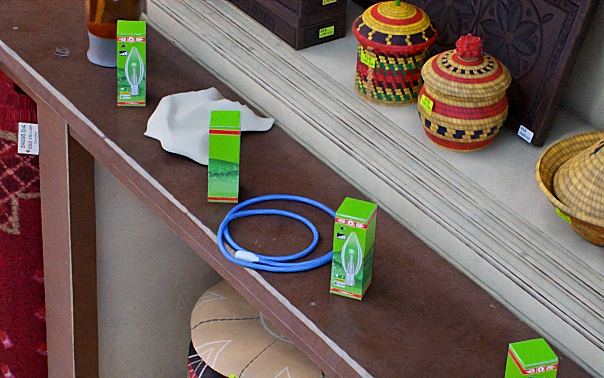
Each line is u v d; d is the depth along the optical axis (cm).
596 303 192.1
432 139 217.4
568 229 203.1
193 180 215.4
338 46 238.8
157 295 270.9
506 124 221.4
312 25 236.4
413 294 197.4
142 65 226.8
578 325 187.6
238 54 236.9
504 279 196.3
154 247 265.6
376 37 220.5
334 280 195.7
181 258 270.1
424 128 218.2
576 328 188.0
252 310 255.0
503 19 222.6
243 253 200.9
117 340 270.5
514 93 221.0
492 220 205.2
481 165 214.2
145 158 219.2
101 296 264.0
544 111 216.5
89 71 237.5
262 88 229.7
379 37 220.3
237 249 202.6
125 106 230.0
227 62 235.6
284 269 199.5
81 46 243.5
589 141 209.8
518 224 204.7
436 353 188.4
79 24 249.1
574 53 213.7
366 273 195.6
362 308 194.7
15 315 270.7
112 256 261.3
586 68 221.9
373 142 217.6
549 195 197.5
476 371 186.1
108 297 264.9
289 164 219.7
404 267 201.8
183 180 215.3
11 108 252.9
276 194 213.7
